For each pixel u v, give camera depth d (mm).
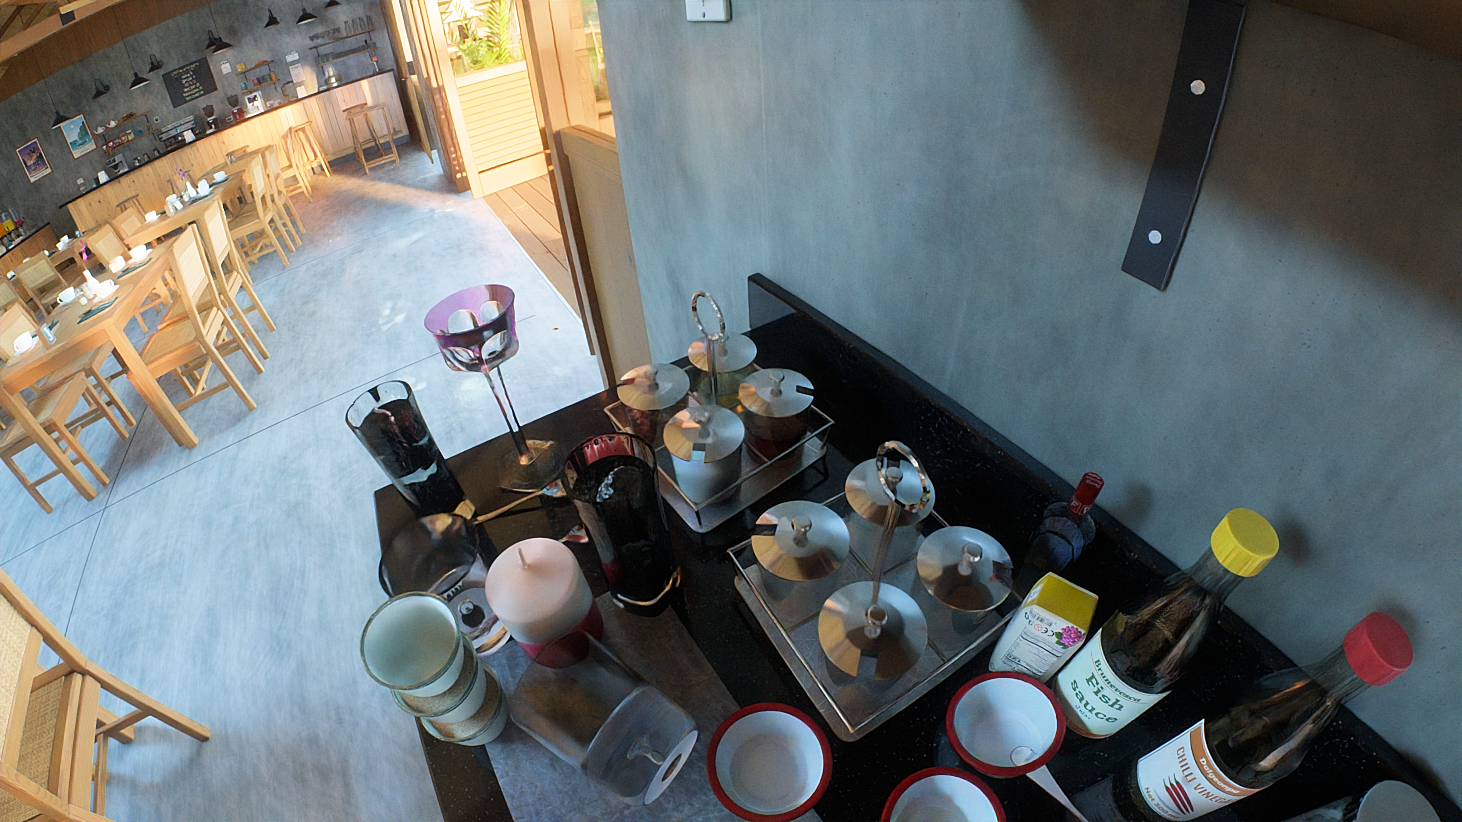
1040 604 304
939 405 485
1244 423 262
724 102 605
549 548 378
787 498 517
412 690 267
